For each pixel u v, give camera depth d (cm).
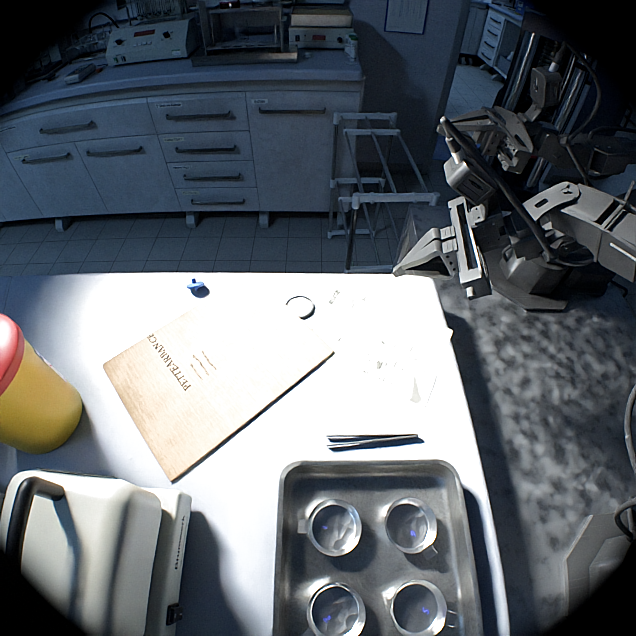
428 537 35.7
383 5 158.9
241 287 57.5
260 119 147.1
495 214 34.8
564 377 57.5
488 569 34.2
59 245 195.3
